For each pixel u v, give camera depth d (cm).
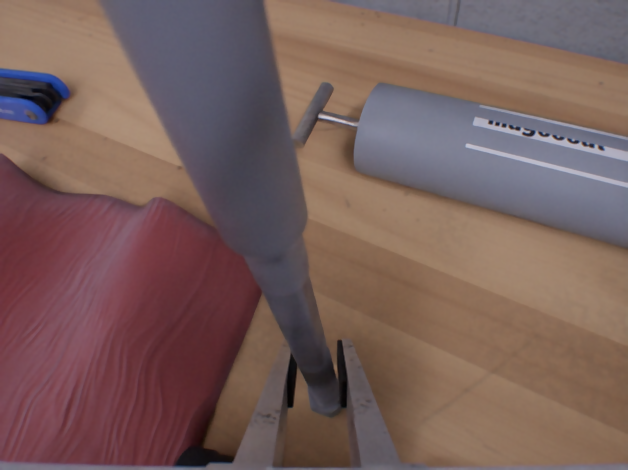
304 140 27.6
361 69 35.2
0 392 22.9
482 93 32.3
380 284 24.5
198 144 5.3
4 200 27.1
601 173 20.9
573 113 30.3
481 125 22.9
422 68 34.6
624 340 21.5
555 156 21.6
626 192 20.6
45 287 26.2
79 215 28.8
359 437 10.5
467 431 20.0
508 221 26.0
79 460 20.6
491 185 23.1
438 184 24.6
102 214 28.9
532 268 24.1
